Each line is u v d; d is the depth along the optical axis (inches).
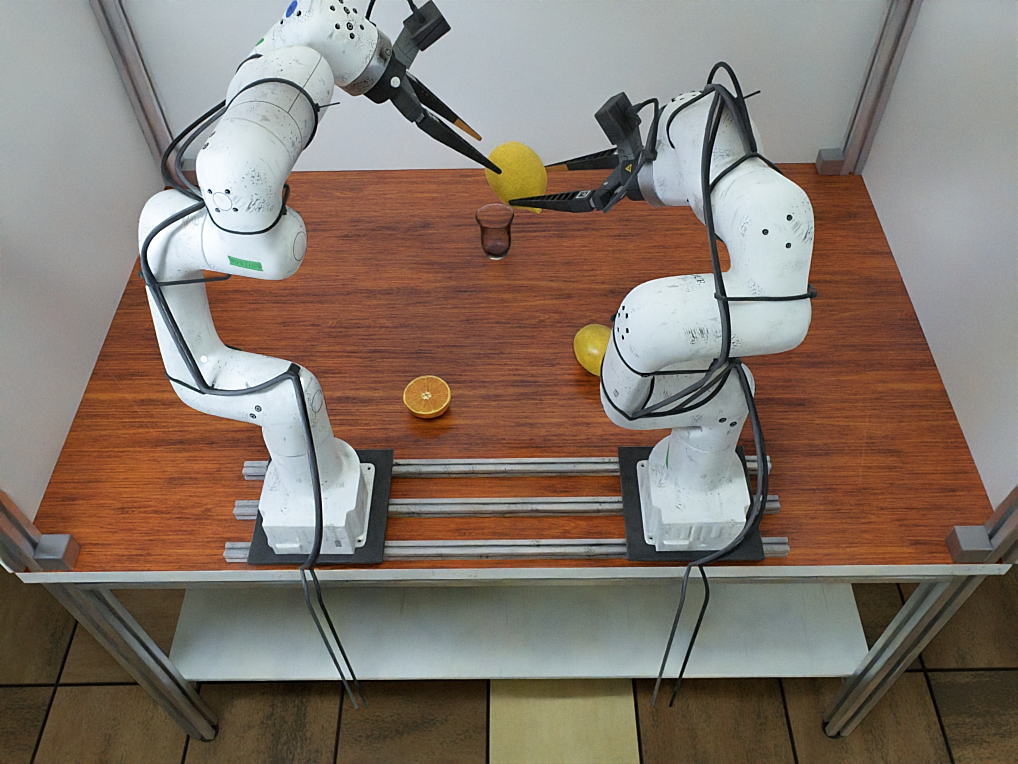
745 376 38.43
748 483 47.90
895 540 46.70
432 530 47.65
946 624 75.26
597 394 53.30
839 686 72.12
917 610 53.32
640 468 48.42
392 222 63.62
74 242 53.29
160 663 60.26
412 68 60.79
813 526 47.33
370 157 66.57
